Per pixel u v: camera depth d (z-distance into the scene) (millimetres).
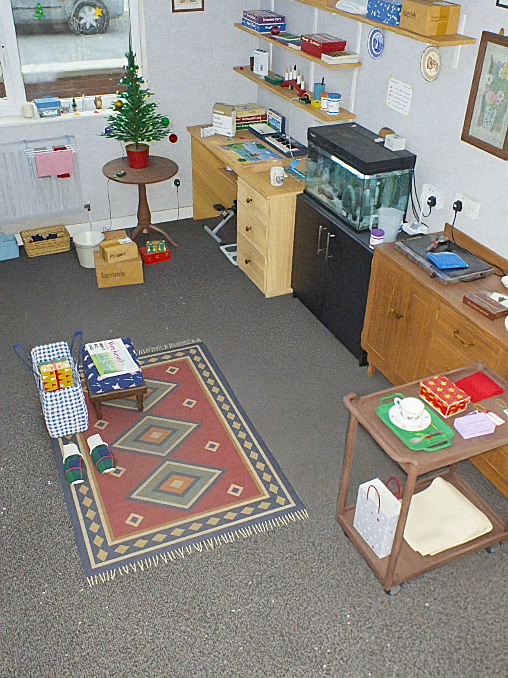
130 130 4483
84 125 4691
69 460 3047
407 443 2260
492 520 2754
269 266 4280
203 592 2589
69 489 2997
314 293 4077
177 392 3576
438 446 2218
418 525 2710
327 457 3209
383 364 3464
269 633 2456
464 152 3221
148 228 4866
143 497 2969
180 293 4428
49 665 2337
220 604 2549
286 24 4483
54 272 4620
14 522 2845
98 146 4810
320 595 2591
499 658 2398
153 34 4564
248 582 2631
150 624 2474
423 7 2970
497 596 2606
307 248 4031
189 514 2897
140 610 2520
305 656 2387
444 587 2633
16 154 4496
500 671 2358
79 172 4739
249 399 3550
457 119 3215
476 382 2522
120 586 2602
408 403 2360
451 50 3151
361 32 3752
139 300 4345
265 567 2690
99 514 2885
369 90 3803
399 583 2511
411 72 3443
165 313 4224
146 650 2391
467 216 3252
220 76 4914
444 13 2972
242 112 4842
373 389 3645
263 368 3776
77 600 2548
